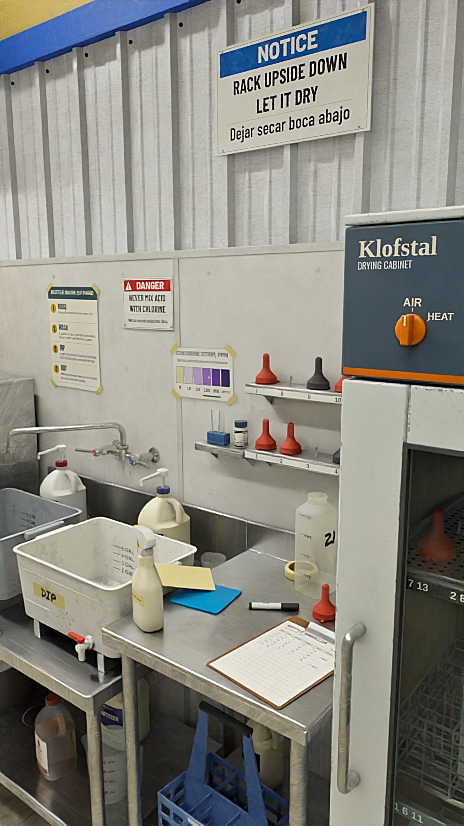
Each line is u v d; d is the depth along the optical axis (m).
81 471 2.616
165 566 1.813
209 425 2.140
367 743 1.147
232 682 1.390
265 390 1.853
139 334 2.280
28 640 1.956
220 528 2.160
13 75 2.535
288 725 1.274
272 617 1.665
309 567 1.937
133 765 1.686
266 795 1.812
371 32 1.600
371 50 1.607
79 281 2.439
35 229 2.600
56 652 1.891
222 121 1.920
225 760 1.908
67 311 2.508
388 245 0.978
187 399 2.184
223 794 1.845
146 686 2.185
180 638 1.567
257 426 2.014
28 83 2.481
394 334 0.994
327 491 1.890
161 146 2.116
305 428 1.903
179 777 1.848
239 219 1.967
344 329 1.047
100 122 2.274
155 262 2.177
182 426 2.219
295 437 1.931
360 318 1.026
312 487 1.921
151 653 1.507
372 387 1.032
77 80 2.287
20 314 2.710
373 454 1.050
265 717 1.310
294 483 1.960
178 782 1.848
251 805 1.695
